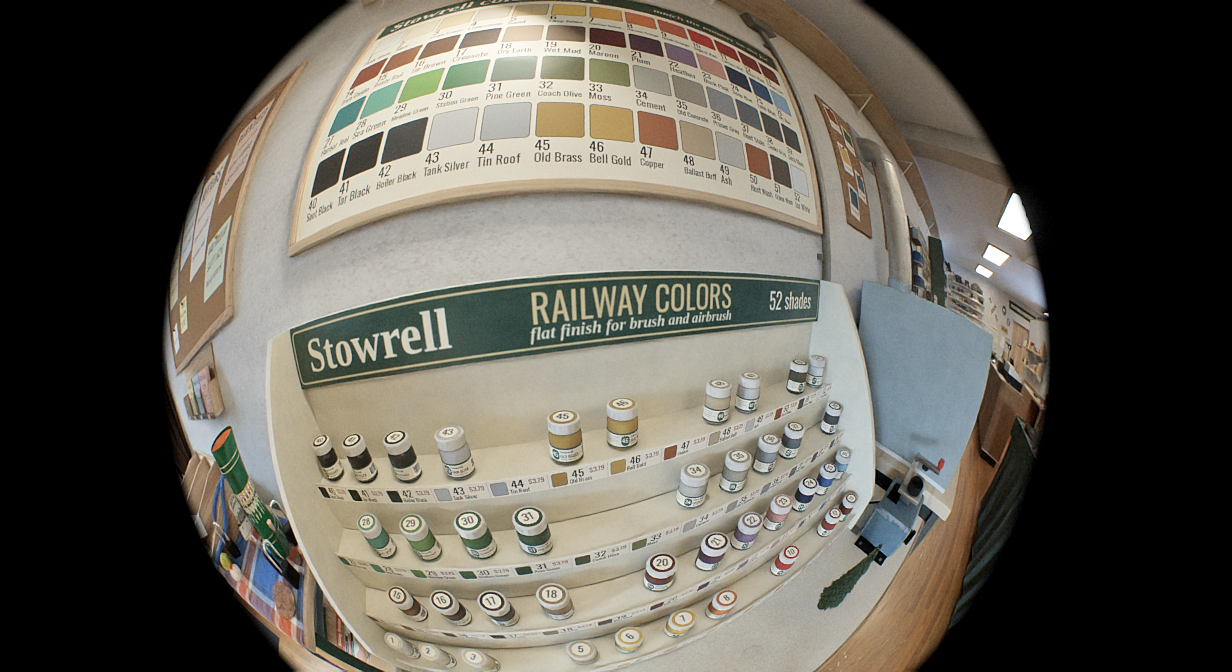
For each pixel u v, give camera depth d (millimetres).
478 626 203
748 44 257
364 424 276
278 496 217
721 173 352
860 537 323
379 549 199
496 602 211
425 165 232
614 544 279
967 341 187
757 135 349
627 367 374
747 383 387
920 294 1117
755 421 384
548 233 321
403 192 234
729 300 383
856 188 486
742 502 337
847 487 398
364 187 207
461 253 294
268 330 187
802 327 478
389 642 115
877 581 188
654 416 411
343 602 107
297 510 127
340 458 268
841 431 420
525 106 245
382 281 266
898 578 407
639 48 240
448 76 183
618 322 339
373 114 161
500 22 148
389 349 259
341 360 237
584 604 261
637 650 228
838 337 431
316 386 226
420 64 147
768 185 384
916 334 374
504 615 206
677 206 360
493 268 312
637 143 304
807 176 409
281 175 102
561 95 251
